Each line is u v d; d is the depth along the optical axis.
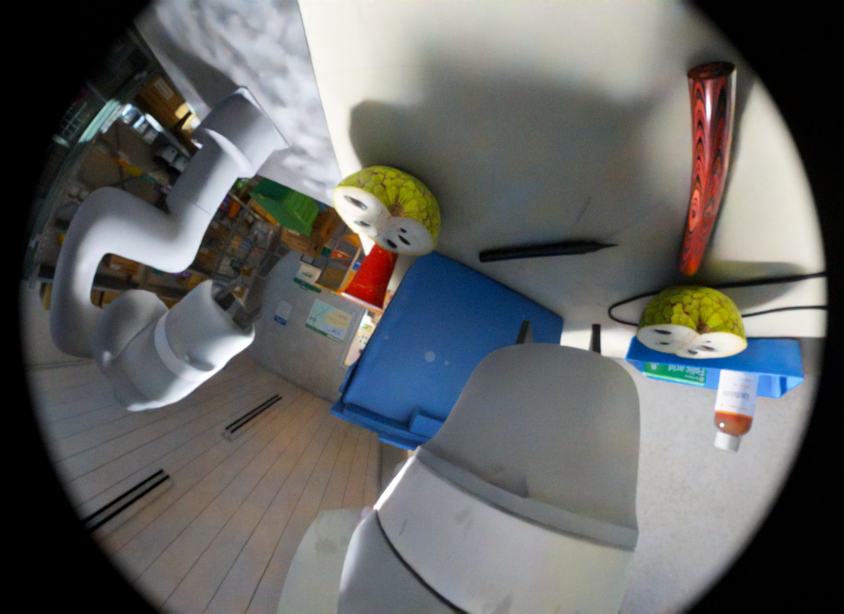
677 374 0.150
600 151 0.064
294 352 3.232
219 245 1.925
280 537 0.676
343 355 3.378
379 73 0.068
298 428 2.086
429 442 0.058
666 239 0.076
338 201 0.145
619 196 0.079
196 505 0.487
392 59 0.059
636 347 0.207
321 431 2.292
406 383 0.244
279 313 3.242
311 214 1.376
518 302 0.294
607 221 0.101
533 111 0.065
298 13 0.052
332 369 3.329
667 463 0.148
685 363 0.124
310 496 1.190
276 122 0.190
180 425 0.910
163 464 0.522
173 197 0.128
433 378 0.251
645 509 0.133
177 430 0.845
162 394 0.086
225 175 0.180
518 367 0.062
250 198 2.045
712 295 0.057
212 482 0.725
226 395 1.752
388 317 0.261
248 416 1.655
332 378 3.311
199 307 0.102
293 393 2.855
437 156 0.123
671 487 0.117
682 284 0.091
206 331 0.108
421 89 0.075
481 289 0.286
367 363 0.243
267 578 0.363
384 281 0.326
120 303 0.060
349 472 1.767
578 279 0.186
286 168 0.315
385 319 0.262
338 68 0.066
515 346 0.073
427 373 0.250
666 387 0.220
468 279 0.285
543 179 0.103
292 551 0.618
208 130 0.126
